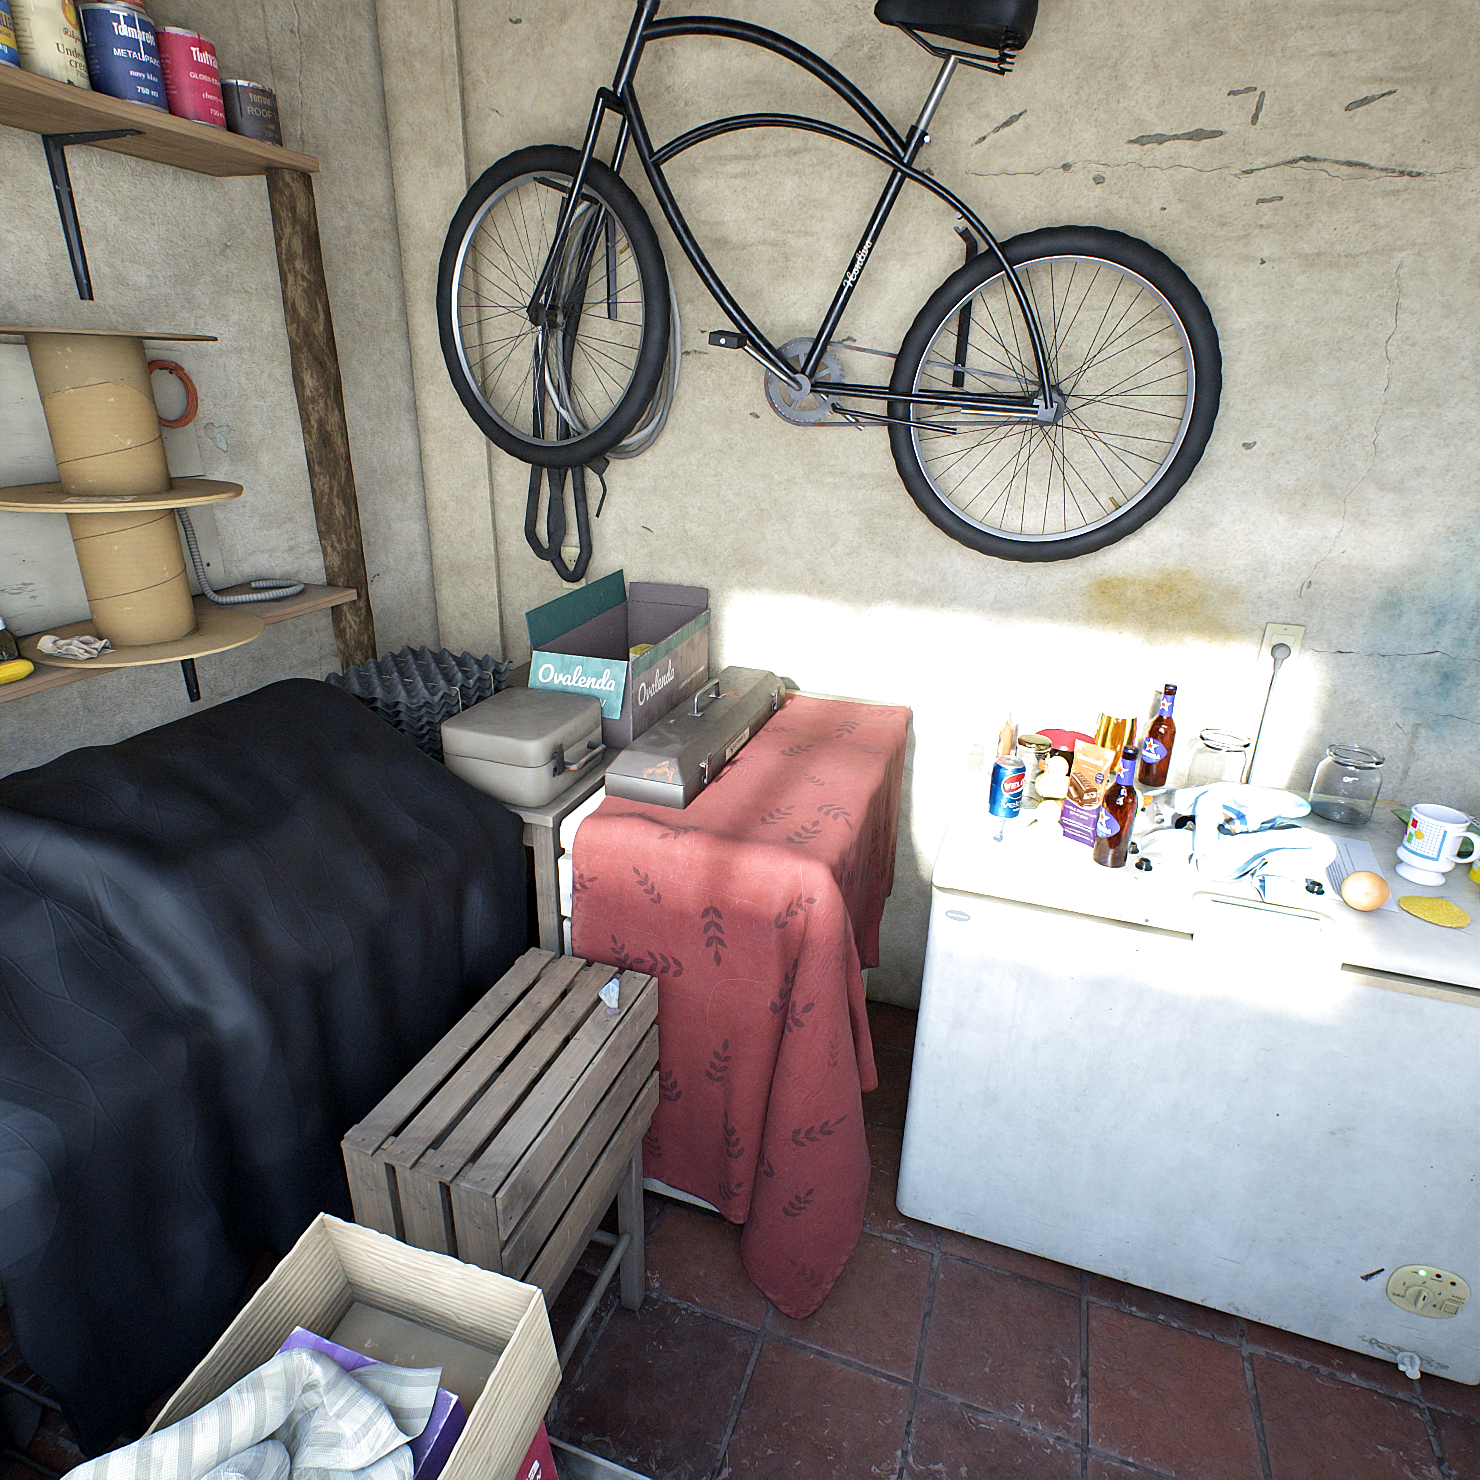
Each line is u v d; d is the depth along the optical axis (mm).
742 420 2229
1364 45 1631
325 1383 731
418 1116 1262
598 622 2291
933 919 1689
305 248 1790
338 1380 742
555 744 1720
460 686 1852
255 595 1868
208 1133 1100
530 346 2342
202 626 1672
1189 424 1832
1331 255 1748
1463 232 1674
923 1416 1612
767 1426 1590
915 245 1974
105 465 1449
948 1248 1927
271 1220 1254
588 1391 1637
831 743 2055
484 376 2411
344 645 2085
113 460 1451
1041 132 1831
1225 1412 1632
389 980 1412
